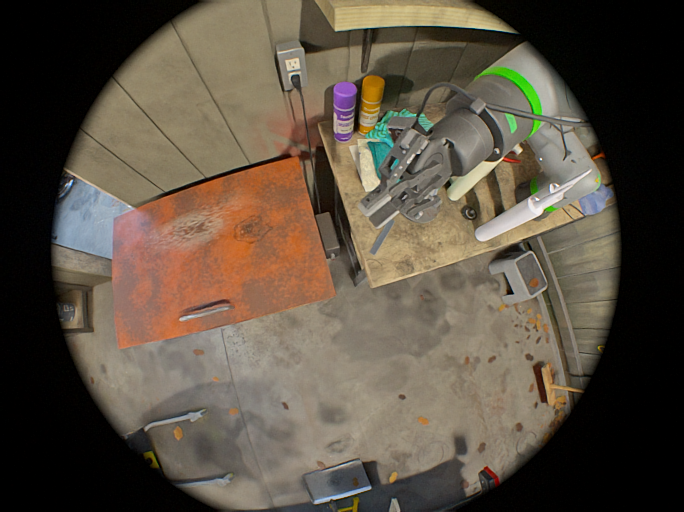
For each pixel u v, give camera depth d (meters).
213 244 0.673
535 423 1.233
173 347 1.393
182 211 0.703
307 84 0.549
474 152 0.222
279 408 1.308
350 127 0.668
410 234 0.650
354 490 1.159
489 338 1.407
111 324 1.419
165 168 0.722
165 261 0.660
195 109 0.555
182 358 1.376
